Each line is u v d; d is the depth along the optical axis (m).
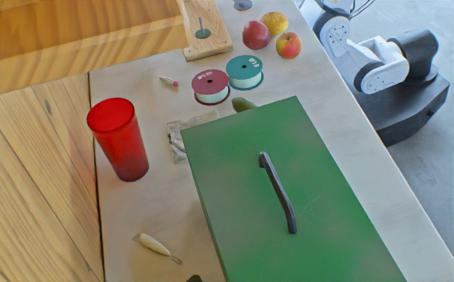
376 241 0.645
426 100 2.030
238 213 0.700
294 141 0.775
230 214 0.700
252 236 0.673
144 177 1.008
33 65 0.258
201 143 0.797
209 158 0.774
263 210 0.698
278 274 0.632
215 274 0.847
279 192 0.669
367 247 0.641
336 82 1.123
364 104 2.058
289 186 0.720
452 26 2.586
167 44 0.268
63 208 0.745
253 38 1.189
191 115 1.110
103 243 0.916
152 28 0.260
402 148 2.099
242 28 1.301
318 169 0.734
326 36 1.711
